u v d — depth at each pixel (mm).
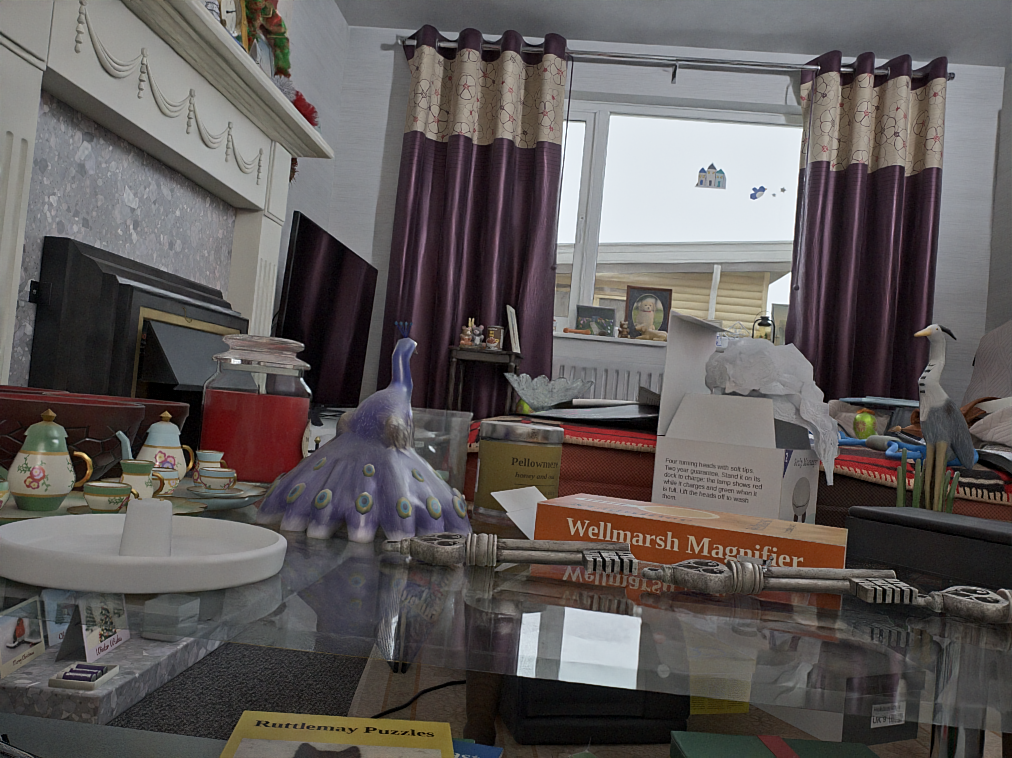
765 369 729
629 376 4070
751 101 4189
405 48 4250
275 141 2344
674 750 611
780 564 524
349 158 4314
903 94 3959
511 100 4105
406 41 4200
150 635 1384
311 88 3861
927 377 756
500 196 4091
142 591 354
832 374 3953
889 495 1039
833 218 4120
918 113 4078
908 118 4014
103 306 1526
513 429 709
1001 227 4003
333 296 3332
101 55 1480
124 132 1690
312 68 3850
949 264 4096
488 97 4251
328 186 4251
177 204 1989
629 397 4065
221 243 2253
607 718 1221
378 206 4295
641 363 4076
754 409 711
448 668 1514
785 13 3787
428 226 4233
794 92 4176
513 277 4194
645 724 1230
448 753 778
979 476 1048
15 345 1456
